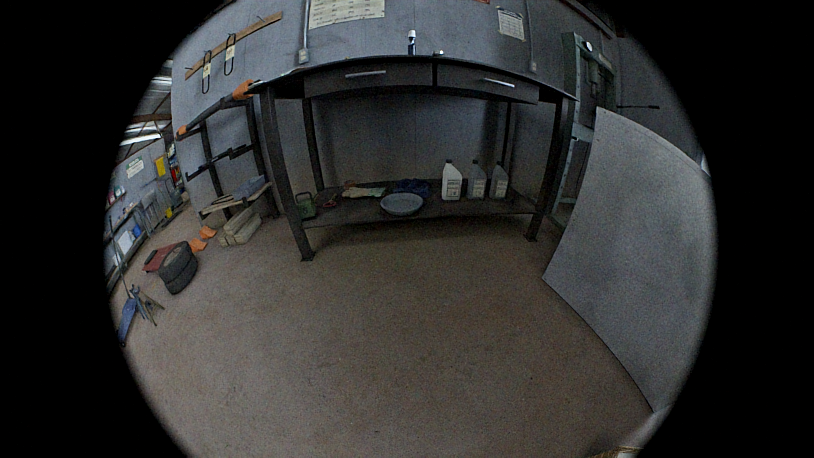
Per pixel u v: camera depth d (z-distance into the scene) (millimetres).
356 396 501
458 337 674
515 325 690
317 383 521
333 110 1040
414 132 1215
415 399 501
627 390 294
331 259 1013
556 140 731
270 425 352
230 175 1123
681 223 163
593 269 579
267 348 592
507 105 1050
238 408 355
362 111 1079
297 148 1152
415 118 1160
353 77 525
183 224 1575
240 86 584
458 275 918
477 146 1310
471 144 1299
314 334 673
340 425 415
